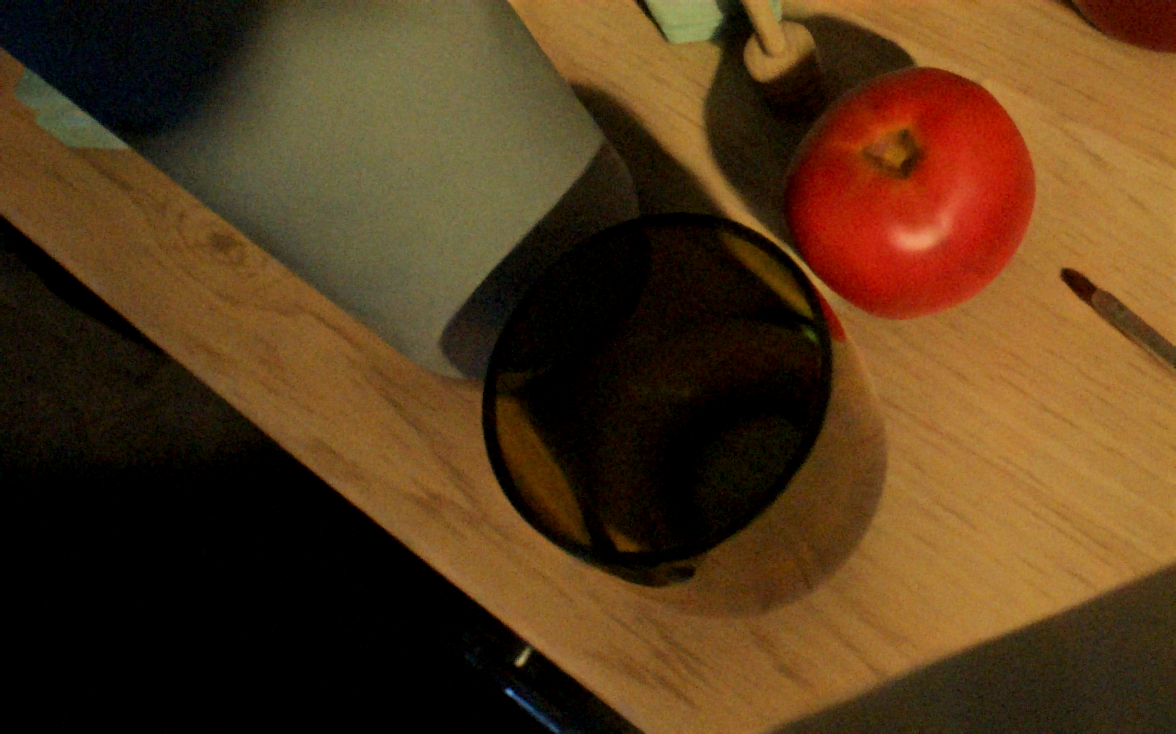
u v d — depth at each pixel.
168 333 0.423
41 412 1.480
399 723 1.266
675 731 0.345
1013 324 0.383
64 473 1.440
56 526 1.412
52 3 0.224
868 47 0.434
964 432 0.371
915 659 0.345
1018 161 0.357
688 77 0.439
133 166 0.456
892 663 0.346
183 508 1.401
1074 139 0.408
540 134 0.332
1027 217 0.363
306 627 1.322
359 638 1.310
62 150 0.464
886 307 0.355
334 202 0.291
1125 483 0.358
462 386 0.385
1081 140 0.407
